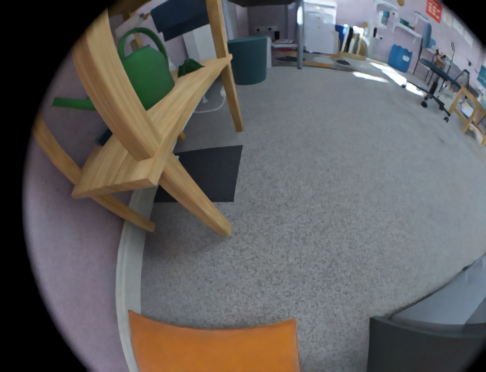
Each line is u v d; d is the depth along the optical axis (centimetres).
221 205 43.6
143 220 35.5
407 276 31.6
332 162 49.7
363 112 65.2
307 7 80.7
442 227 36.8
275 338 21.4
